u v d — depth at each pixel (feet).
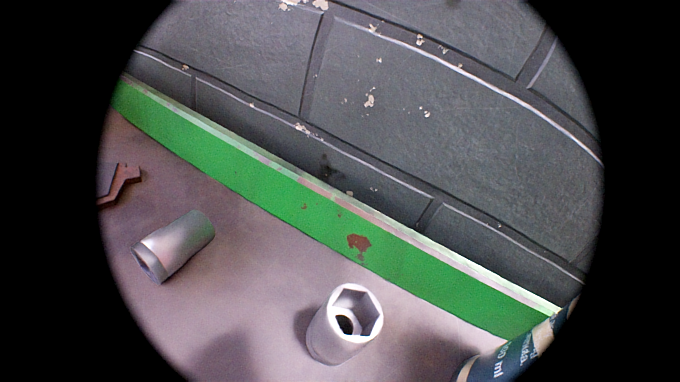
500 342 0.458
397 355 0.379
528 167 0.392
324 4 0.383
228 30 0.471
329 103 0.476
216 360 0.285
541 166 0.382
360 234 0.461
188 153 0.545
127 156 0.499
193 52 0.533
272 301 0.385
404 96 0.416
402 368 0.363
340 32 0.399
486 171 0.426
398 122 0.443
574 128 0.330
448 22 0.333
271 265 0.437
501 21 0.304
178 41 0.533
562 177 0.374
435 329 0.442
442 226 0.521
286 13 0.413
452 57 0.357
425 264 0.438
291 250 0.478
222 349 0.300
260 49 0.469
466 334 0.453
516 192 0.422
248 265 0.420
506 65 0.332
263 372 0.297
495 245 0.494
